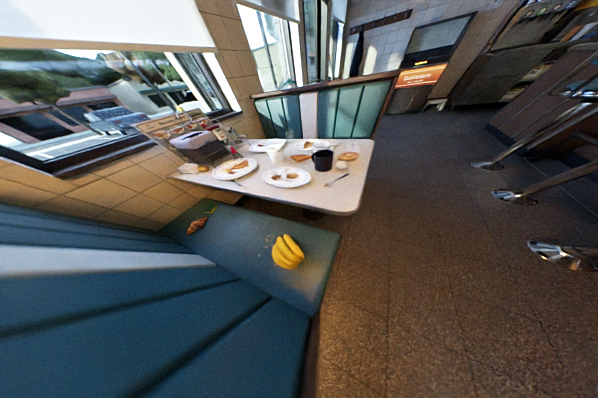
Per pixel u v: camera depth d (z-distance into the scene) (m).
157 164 0.743
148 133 0.627
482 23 1.976
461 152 1.579
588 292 0.626
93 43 0.470
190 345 0.183
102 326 0.166
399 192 1.263
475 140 1.723
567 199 0.969
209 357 0.176
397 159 1.673
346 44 2.602
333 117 1.000
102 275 0.255
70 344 0.138
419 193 1.217
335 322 0.680
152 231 0.738
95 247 0.352
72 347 0.136
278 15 1.092
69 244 0.319
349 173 0.521
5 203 0.416
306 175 0.528
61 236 0.342
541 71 1.935
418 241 0.910
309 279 0.492
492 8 1.855
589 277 0.663
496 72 1.987
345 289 0.775
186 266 0.446
